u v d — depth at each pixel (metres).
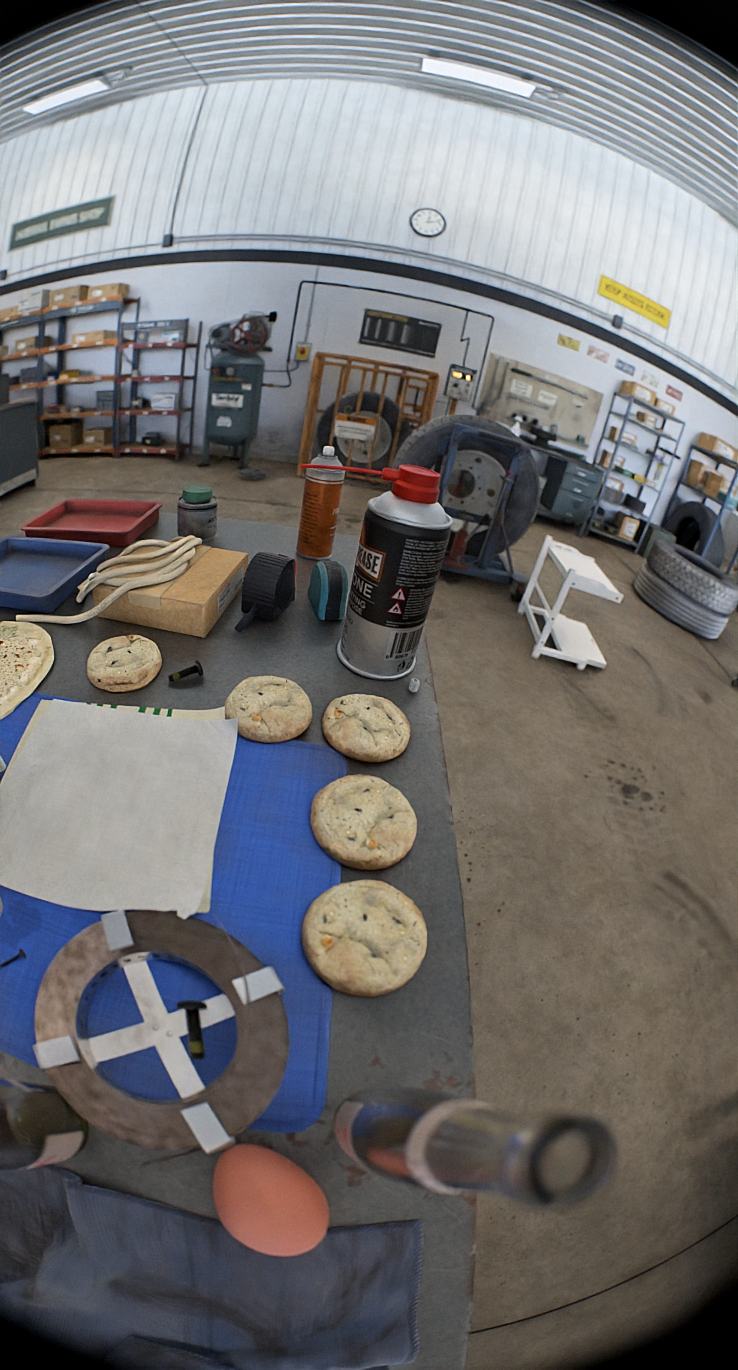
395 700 0.513
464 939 0.302
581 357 3.996
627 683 2.341
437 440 2.530
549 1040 0.859
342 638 0.551
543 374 4.198
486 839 1.385
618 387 4.147
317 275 3.621
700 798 1.663
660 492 4.492
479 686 2.050
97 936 0.232
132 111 1.689
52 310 3.274
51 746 0.366
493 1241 0.397
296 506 3.695
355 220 3.174
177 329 4.018
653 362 3.813
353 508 3.891
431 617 2.490
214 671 0.500
